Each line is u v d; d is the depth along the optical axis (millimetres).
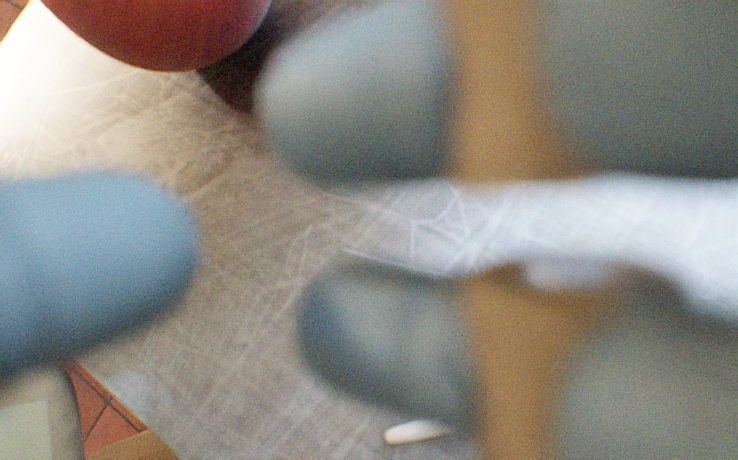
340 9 156
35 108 181
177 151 161
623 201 123
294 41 158
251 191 151
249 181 151
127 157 165
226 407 139
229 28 127
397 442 125
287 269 142
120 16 112
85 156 170
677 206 120
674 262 117
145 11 111
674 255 118
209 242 151
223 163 155
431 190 136
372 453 126
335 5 156
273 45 159
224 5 119
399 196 138
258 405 136
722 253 115
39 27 189
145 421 144
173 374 145
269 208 148
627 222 122
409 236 135
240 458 135
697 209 118
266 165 151
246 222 149
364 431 128
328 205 143
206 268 149
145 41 119
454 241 132
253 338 141
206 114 161
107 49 125
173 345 147
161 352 147
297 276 141
